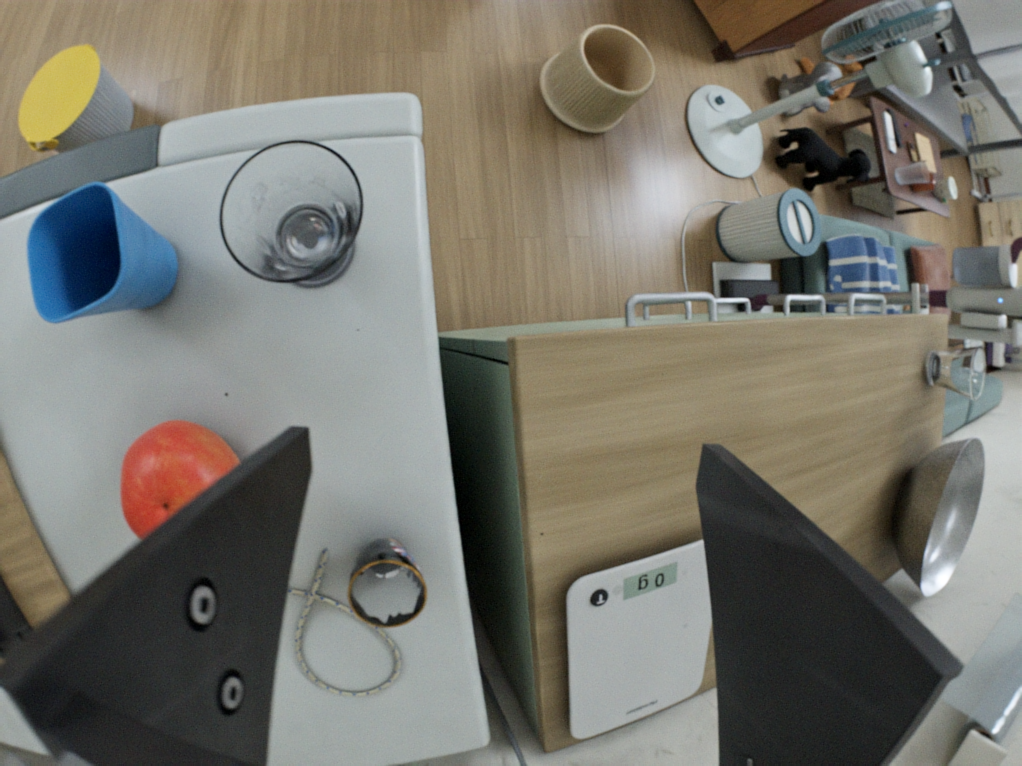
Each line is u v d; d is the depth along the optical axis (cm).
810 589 5.3
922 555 46.4
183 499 21.3
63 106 59.5
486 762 43.6
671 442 41.4
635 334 38.8
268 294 27.9
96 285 21.1
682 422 41.5
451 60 108.8
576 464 38.8
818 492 49.7
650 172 130.4
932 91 149.6
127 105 80.4
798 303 121.9
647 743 43.9
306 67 97.9
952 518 56.9
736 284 136.0
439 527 33.5
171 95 87.5
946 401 115.8
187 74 87.7
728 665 7.2
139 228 19.0
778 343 44.1
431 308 31.6
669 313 138.3
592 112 109.5
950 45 181.2
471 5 107.1
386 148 28.7
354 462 31.1
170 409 26.7
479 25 109.0
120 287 17.1
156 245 21.5
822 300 72.0
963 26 80.9
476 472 57.5
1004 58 71.4
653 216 132.5
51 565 23.9
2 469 21.4
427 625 34.3
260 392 28.6
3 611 20.8
